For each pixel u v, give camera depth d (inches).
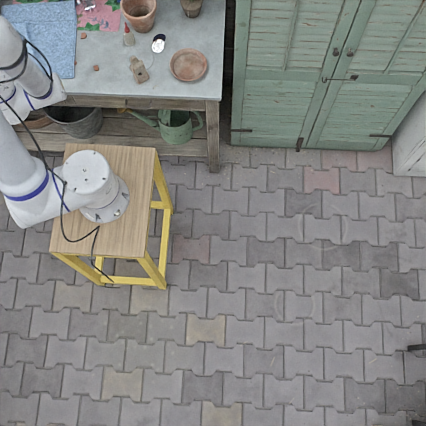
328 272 107.36
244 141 109.95
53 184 66.98
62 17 84.18
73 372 101.91
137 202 77.81
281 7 69.62
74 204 68.50
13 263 108.15
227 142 115.90
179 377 101.47
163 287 103.22
